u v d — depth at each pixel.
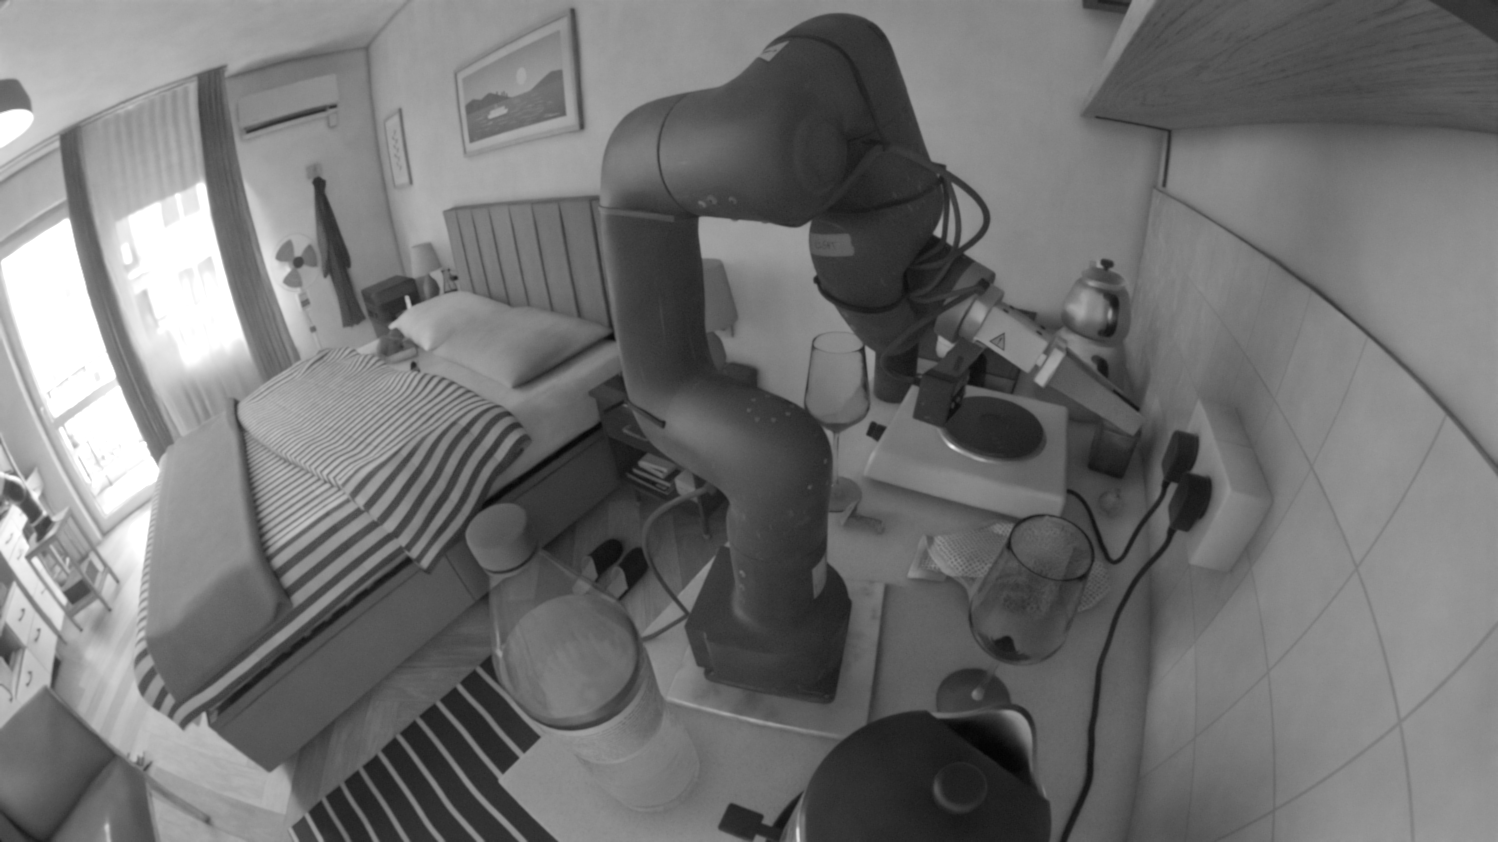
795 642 0.388
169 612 0.512
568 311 2.084
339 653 0.942
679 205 0.278
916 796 0.167
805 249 1.459
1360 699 0.094
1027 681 0.405
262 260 2.077
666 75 1.407
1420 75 0.055
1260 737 0.160
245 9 0.999
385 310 2.733
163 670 0.414
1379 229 0.154
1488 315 0.063
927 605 0.505
